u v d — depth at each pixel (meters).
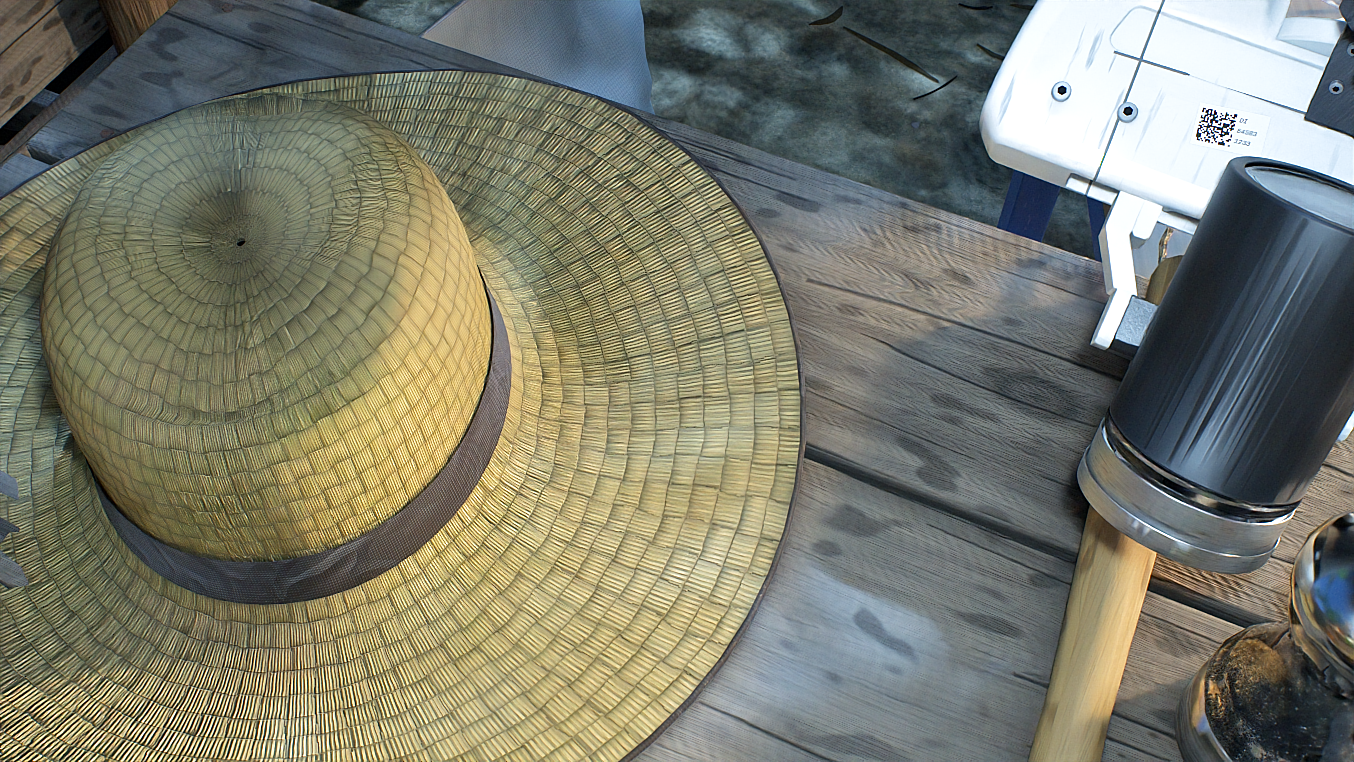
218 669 0.474
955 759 0.462
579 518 0.511
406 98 0.640
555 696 0.471
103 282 0.432
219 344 0.428
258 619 0.477
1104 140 0.409
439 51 0.675
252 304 0.435
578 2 1.316
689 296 0.562
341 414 0.426
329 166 0.461
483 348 0.495
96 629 0.484
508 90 0.632
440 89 0.639
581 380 0.548
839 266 0.593
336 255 0.436
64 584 0.496
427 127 0.629
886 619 0.493
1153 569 0.506
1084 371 0.561
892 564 0.506
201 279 0.442
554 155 0.609
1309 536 0.388
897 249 0.600
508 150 0.617
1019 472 0.531
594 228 0.589
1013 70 0.414
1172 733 0.468
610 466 0.524
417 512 0.477
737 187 0.621
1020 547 0.511
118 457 0.429
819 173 0.627
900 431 0.542
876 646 0.487
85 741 0.456
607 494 0.517
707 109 1.842
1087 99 0.411
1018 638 0.489
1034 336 0.572
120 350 0.422
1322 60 0.398
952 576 0.504
